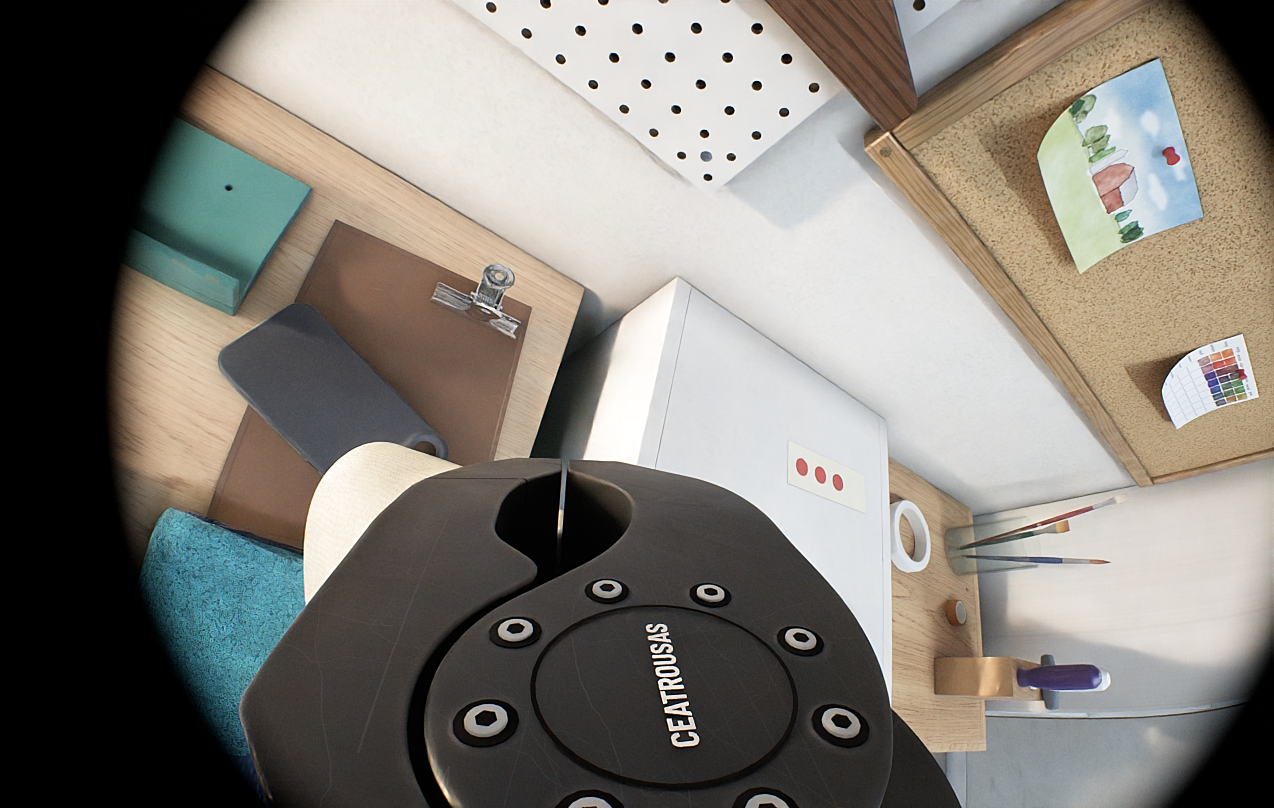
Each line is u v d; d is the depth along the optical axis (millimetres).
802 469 556
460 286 454
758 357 566
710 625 58
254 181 349
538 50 319
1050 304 468
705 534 81
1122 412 601
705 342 517
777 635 57
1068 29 267
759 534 83
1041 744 1980
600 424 505
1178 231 375
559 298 526
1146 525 759
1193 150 316
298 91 377
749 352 559
